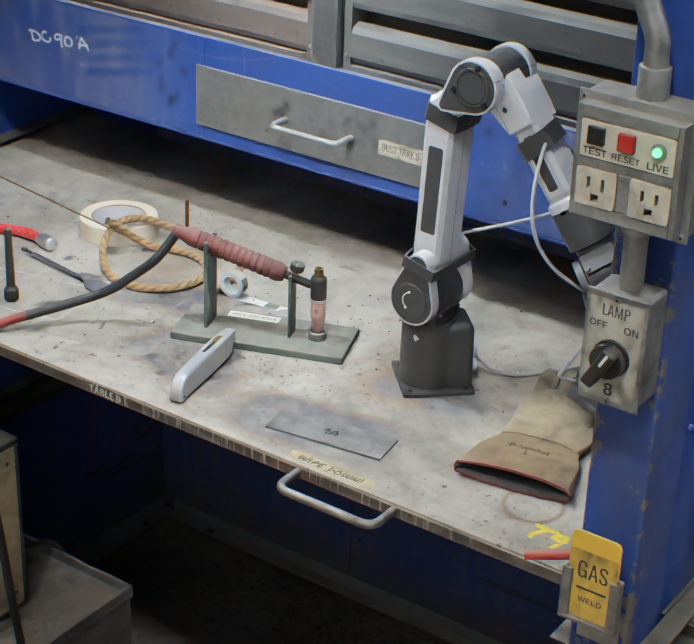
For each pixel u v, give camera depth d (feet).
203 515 11.205
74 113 9.444
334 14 7.249
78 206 8.349
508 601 9.910
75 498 10.579
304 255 7.913
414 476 6.193
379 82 7.220
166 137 10.211
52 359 6.907
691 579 5.594
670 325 4.698
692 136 4.282
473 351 6.806
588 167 4.431
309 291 7.566
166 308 7.364
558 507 6.037
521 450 6.230
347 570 10.606
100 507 10.825
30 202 8.375
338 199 8.541
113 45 8.056
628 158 4.353
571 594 5.102
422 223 6.485
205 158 8.990
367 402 6.677
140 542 11.027
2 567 7.643
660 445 4.911
